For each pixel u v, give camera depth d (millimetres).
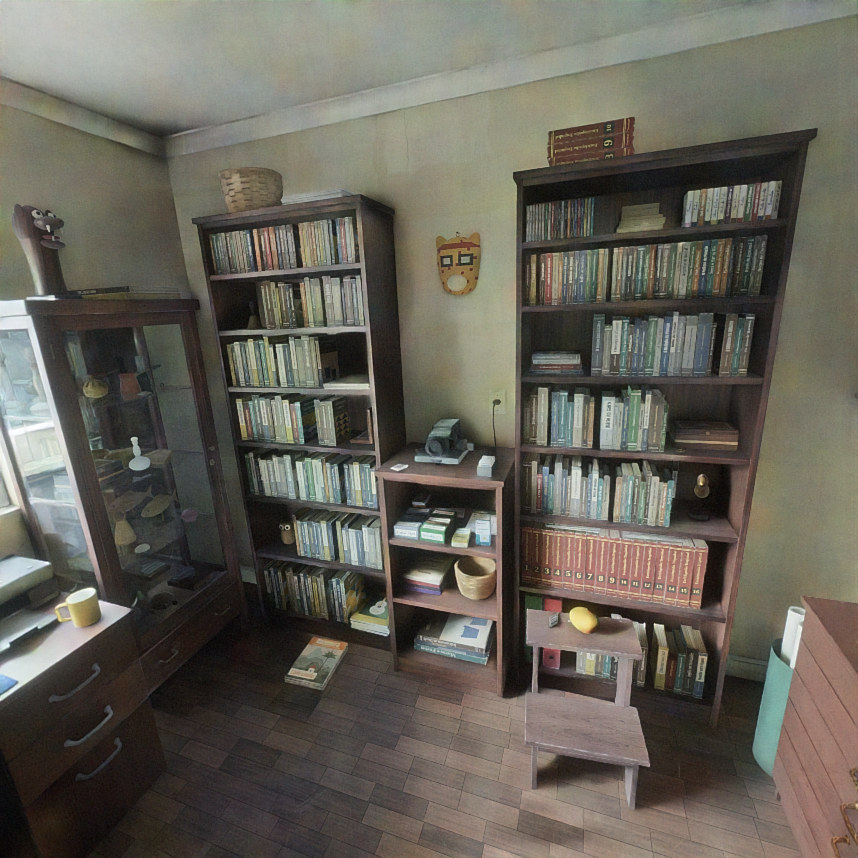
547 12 1432
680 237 1503
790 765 1435
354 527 2251
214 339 2571
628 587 1830
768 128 1546
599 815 1547
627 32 1548
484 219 1925
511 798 1614
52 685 1349
